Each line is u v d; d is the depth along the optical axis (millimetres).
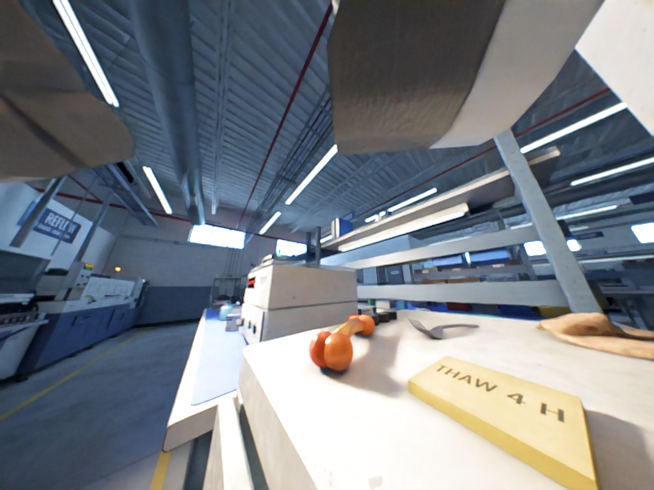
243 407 171
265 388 127
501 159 4131
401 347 198
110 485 783
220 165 4044
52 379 1769
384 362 159
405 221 1117
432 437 79
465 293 706
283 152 3779
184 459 898
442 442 76
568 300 486
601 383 119
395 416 92
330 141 3534
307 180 3438
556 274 513
